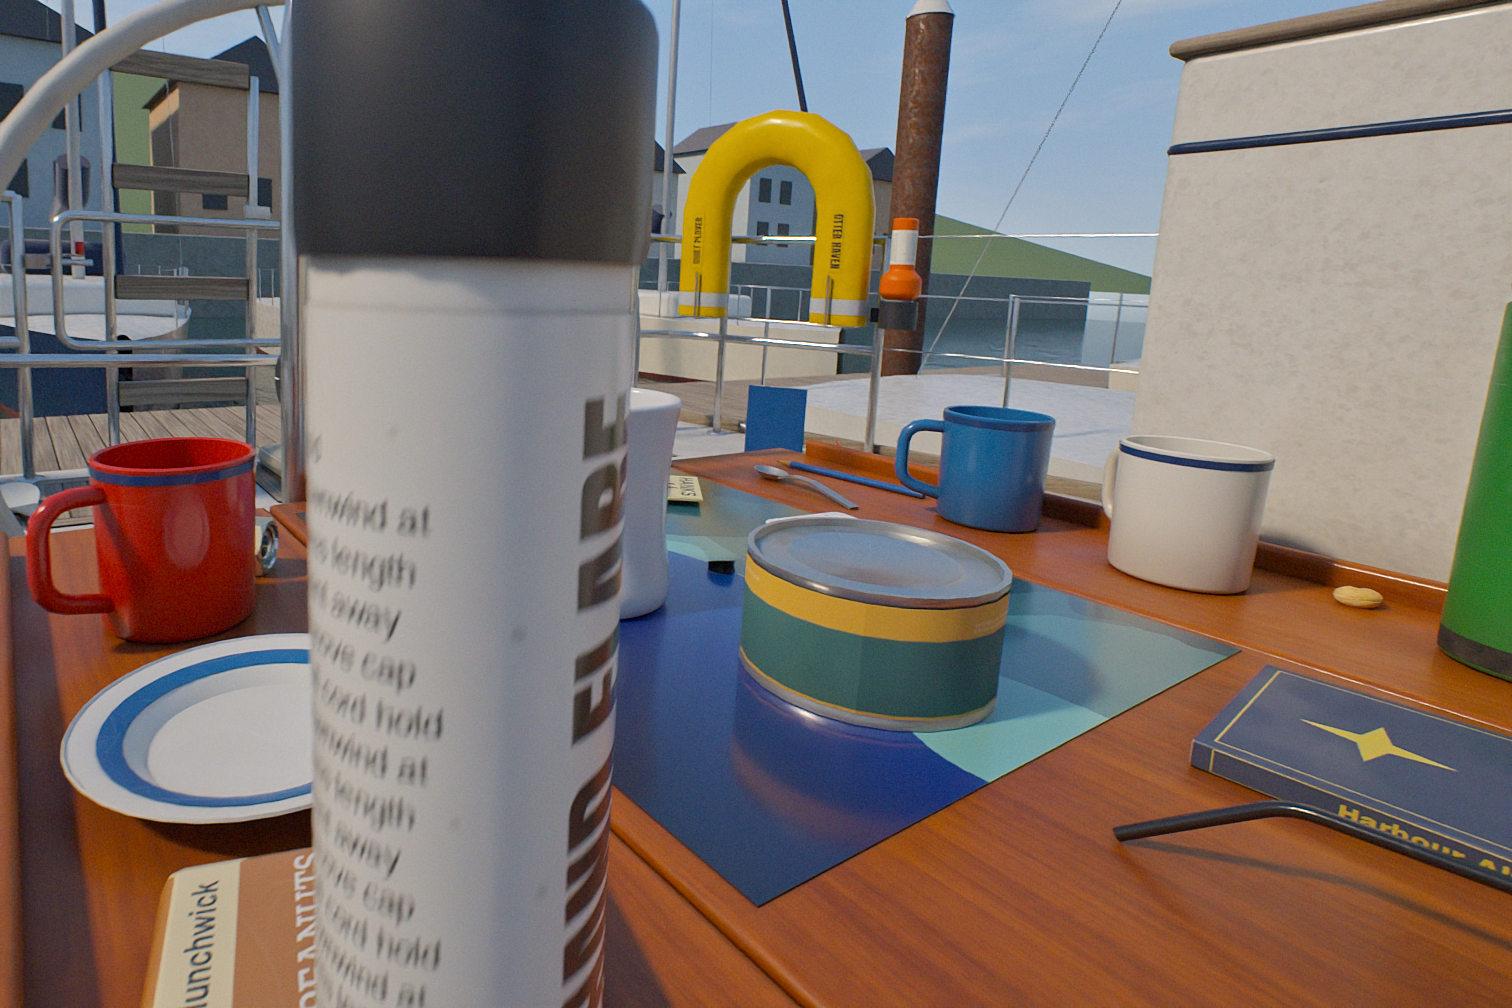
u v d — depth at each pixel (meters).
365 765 0.071
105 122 1.846
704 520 0.672
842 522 0.469
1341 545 0.599
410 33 0.060
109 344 1.863
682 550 0.596
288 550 0.569
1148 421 0.694
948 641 0.357
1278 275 0.619
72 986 0.223
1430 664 0.454
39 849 0.274
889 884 0.270
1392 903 0.273
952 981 0.233
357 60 0.062
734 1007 0.222
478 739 0.069
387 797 0.070
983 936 0.250
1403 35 0.563
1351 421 0.591
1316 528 0.609
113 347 1.869
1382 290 0.575
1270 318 0.624
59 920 0.245
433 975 0.072
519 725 0.069
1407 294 0.566
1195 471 0.536
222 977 0.201
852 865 0.278
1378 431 0.580
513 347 0.064
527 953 0.073
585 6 0.062
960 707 0.364
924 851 0.286
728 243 2.485
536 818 0.071
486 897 0.071
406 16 0.060
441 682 0.068
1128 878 0.277
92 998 0.220
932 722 0.362
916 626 0.355
